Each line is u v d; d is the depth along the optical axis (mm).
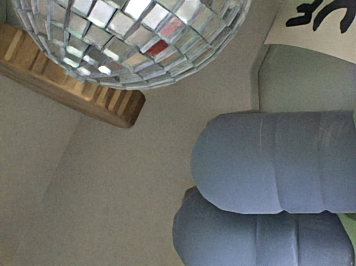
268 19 547
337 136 118
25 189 565
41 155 567
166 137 553
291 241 132
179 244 137
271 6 549
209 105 547
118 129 570
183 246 136
